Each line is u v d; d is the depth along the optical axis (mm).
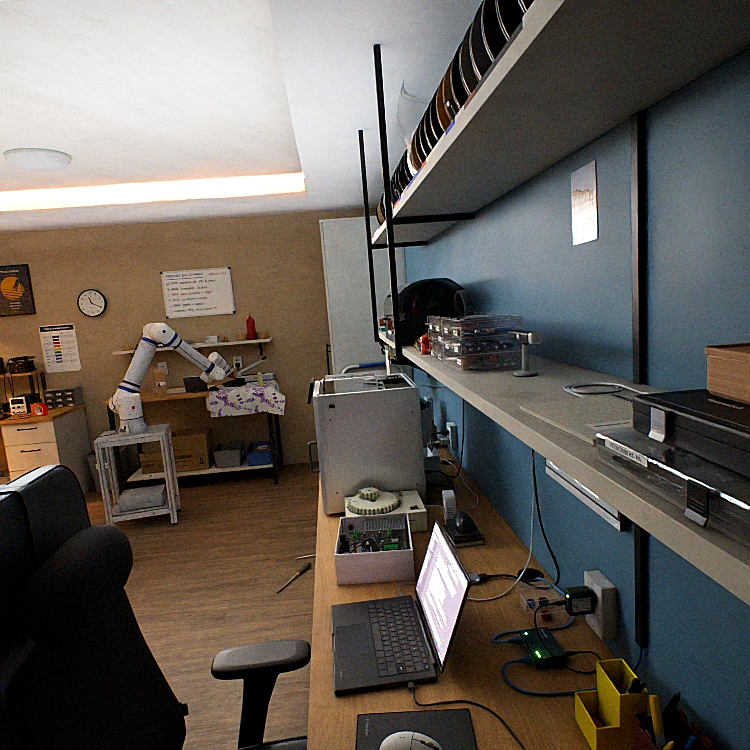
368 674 1124
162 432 3911
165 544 3696
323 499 1989
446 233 2338
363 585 1497
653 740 863
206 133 3153
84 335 4986
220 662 1290
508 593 1402
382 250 3571
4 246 4824
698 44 635
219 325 5074
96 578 887
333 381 2280
